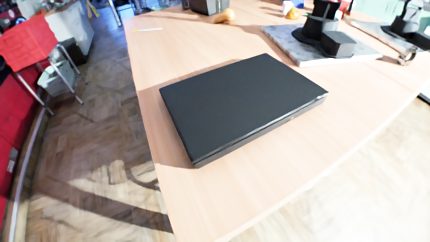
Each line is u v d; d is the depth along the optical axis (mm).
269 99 372
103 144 1344
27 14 1785
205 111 359
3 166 957
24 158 1153
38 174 1159
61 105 1776
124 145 1325
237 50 636
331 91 439
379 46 628
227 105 367
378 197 904
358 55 537
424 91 1372
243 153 328
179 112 362
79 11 2701
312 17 586
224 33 770
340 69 511
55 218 928
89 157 1260
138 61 635
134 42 786
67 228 890
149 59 638
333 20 561
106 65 2362
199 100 385
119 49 2744
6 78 1168
